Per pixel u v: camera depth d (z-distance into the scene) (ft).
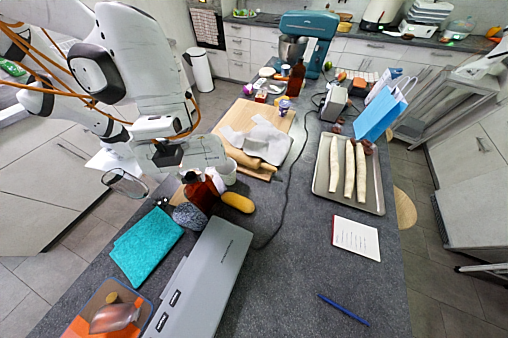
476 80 4.222
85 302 1.254
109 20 0.604
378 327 1.180
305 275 1.368
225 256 1.243
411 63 5.484
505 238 3.095
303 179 1.947
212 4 6.399
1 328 3.208
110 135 2.199
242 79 8.648
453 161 4.729
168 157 0.792
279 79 3.421
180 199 1.739
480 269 3.396
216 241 1.297
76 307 1.236
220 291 1.126
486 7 4.989
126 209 4.700
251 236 1.358
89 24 0.929
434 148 5.512
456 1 5.113
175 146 0.864
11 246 3.270
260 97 2.828
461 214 3.933
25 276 3.721
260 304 1.253
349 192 1.749
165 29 6.351
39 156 3.200
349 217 1.670
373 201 1.774
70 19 0.890
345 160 2.123
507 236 3.079
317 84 3.353
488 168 3.862
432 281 3.711
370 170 2.027
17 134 2.854
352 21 6.398
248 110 2.691
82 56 0.666
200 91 8.601
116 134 2.247
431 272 3.816
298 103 2.926
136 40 0.639
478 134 4.340
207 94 8.510
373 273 1.379
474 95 4.828
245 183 1.908
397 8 5.006
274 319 1.203
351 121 2.623
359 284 1.333
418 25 5.063
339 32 5.555
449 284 3.680
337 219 1.635
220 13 6.540
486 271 3.496
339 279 1.353
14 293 3.536
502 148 3.742
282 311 1.230
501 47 3.740
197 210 1.332
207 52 8.183
